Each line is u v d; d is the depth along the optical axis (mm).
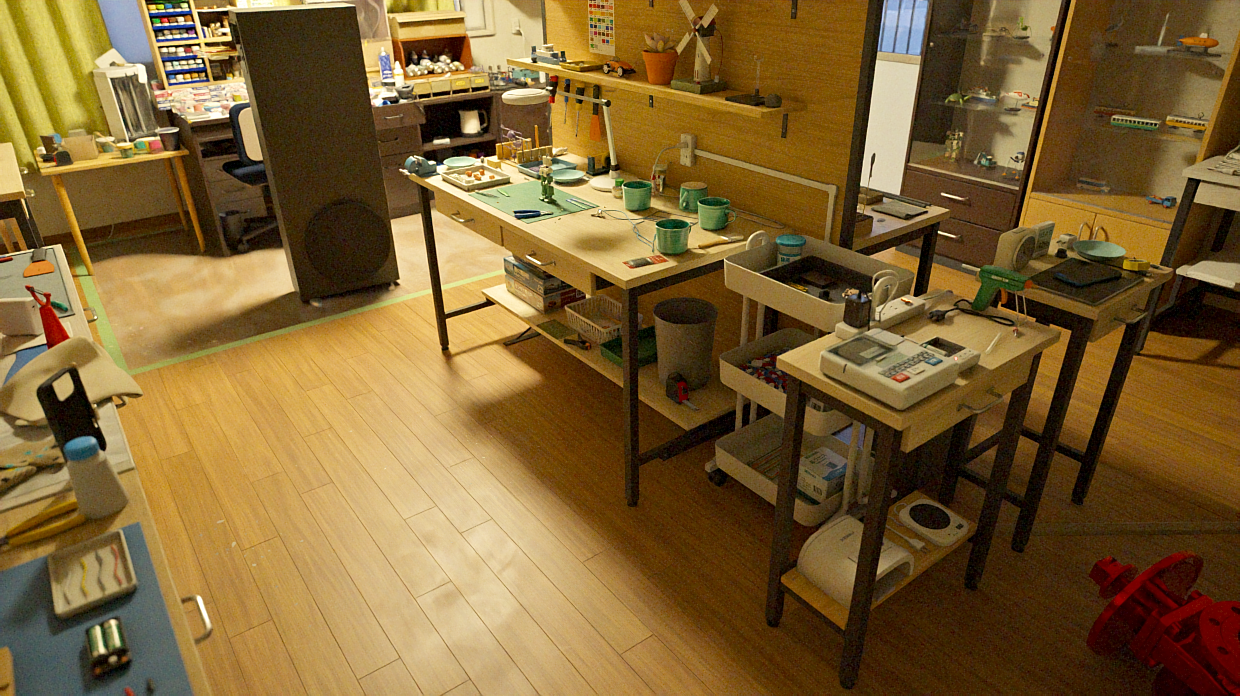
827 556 1717
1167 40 3087
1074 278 1813
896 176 4387
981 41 3354
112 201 4405
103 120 4153
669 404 2371
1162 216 3067
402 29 4627
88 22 4008
